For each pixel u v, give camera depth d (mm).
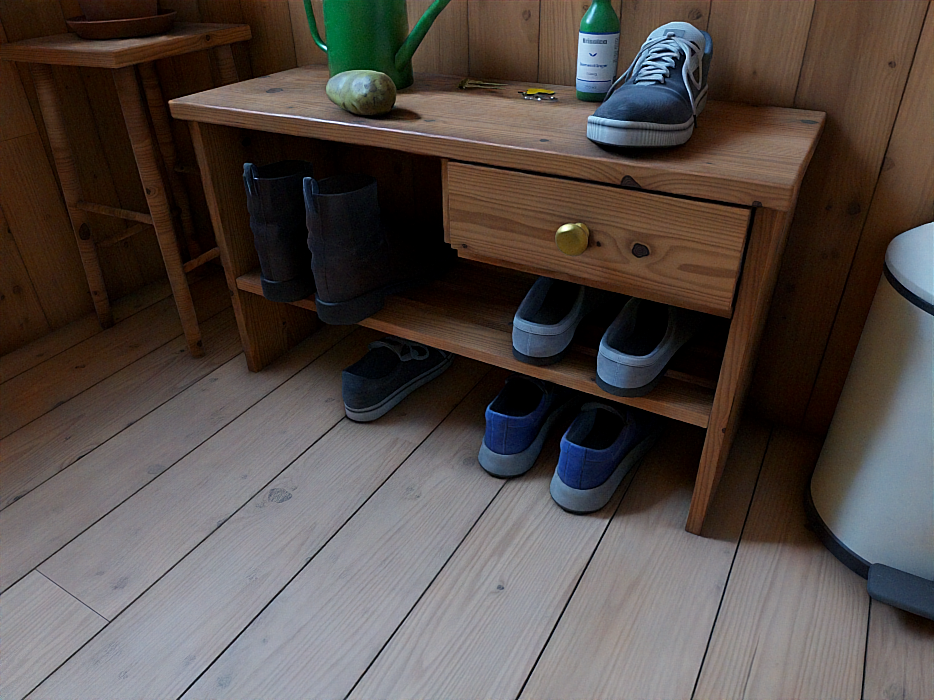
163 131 1280
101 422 1042
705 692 657
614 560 799
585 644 706
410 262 983
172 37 997
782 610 733
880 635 703
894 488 697
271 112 819
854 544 762
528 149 667
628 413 892
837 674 668
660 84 659
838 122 777
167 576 789
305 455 969
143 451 982
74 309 1314
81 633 725
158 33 1043
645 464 939
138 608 752
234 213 1017
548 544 821
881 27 712
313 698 660
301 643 713
